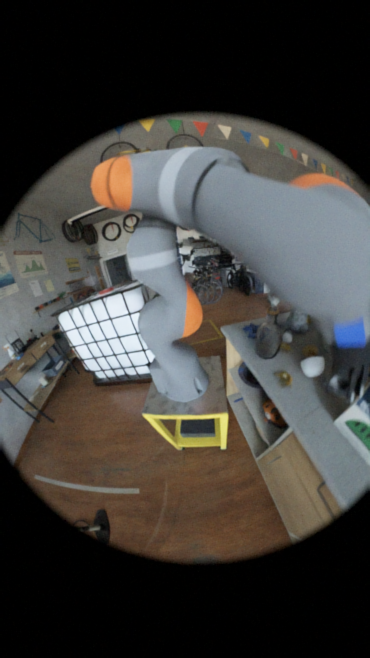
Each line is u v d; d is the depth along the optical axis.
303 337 0.658
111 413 1.288
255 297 4.056
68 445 0.891
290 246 0.070
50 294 1.775
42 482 0.473
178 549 0.303
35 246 1.266
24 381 1.047
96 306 1.111
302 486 0.277
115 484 0.670
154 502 0.588
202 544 0.334
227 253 7.812
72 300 2.397
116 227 3.458
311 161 1.008
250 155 1.271
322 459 0.207
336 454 0.200
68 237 2.066
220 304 3.803
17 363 0.810
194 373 0.564
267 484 0.569
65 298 2.219
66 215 1.911
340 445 0.214
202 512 0.528
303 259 0.070
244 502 0.553
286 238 0.068
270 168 1.577
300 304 0.102
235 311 3.257
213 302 3.893
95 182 0.125
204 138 0.916
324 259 0.060
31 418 0.972
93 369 1.491
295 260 0.074
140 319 0.419
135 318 1.216
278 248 0.077
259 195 0.063
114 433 1.082
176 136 0.697
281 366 0.519
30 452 0.675
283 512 0.364
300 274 0.079
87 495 0.536
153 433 1.097
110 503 0.530
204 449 0.944
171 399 0.598
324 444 0.236
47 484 0.480
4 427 0.544
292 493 0.325
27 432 0.824
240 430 1.043
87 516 0.387
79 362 2.231
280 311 2.996
